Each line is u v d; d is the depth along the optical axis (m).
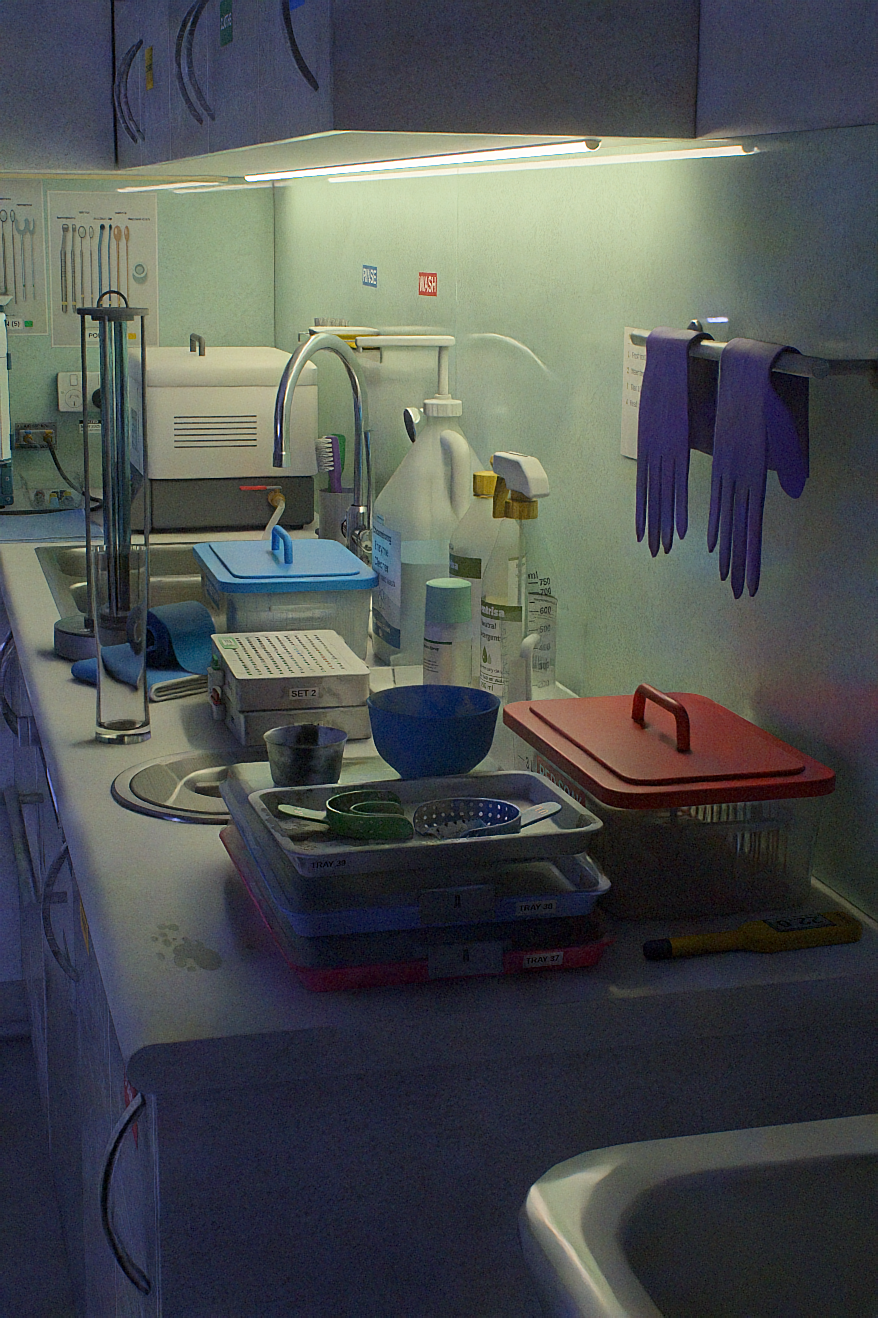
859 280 1.484
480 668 2.097
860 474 1.498
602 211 2.023
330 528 3.070
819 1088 1.431
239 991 1.359
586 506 2.115
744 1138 1.204
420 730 1.549
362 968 1.348
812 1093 1.431
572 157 2.105
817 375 1.436
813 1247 1.176
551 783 1.515
